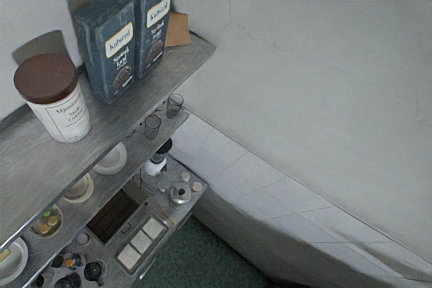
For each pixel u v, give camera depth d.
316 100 0.647
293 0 0.532
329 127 0.677
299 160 0.836
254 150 0.963
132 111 0.589
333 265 1.166
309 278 1.448
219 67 0.790
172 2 0.742
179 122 1.029
